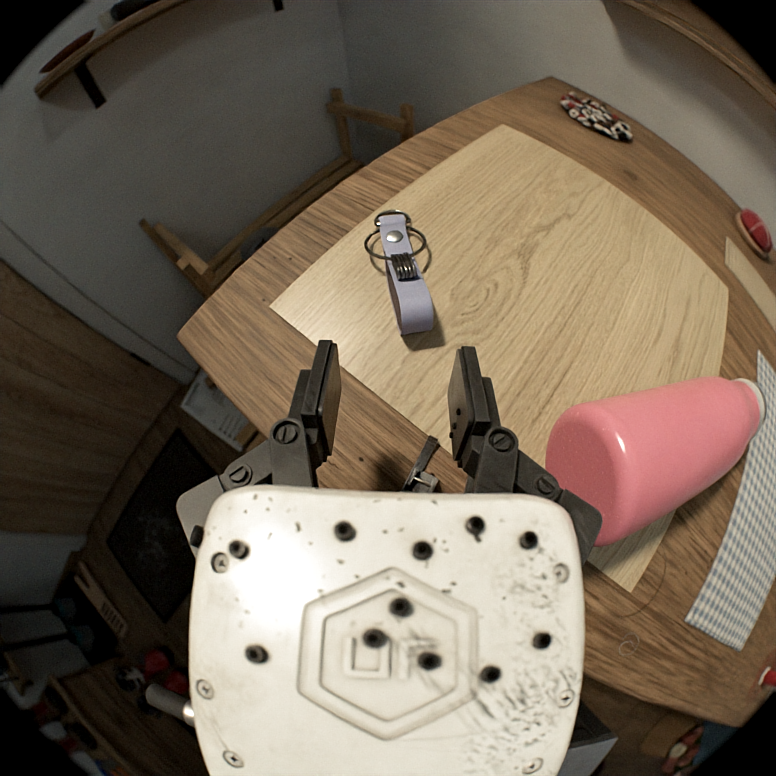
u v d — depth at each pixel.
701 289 0.226
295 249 0.250
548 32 0.291
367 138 0.884
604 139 0.303
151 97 0.346
